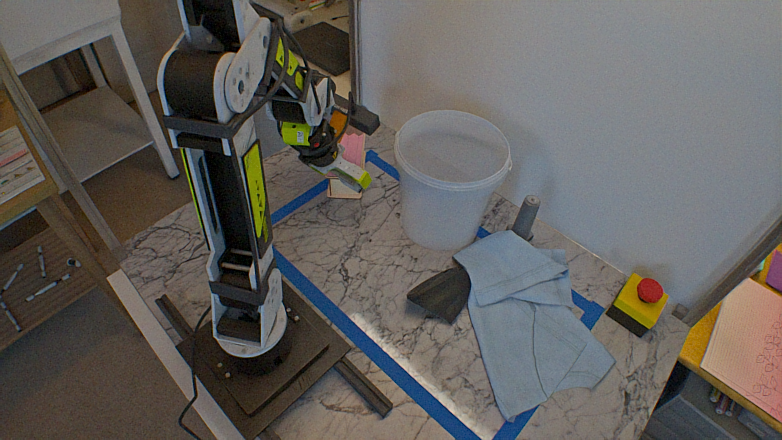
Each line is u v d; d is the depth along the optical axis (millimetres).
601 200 718
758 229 551
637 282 689
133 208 1999
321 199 854
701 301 654
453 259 767
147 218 1963
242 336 525
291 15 1603
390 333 670
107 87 2270
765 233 540
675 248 663
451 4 718
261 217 458
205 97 345
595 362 644
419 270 751
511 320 689
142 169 2179
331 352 617
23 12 1249
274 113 595
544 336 670
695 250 639
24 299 1403
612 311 692
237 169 376
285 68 381
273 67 431
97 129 2022
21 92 493
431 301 675
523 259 739
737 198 553
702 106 527
